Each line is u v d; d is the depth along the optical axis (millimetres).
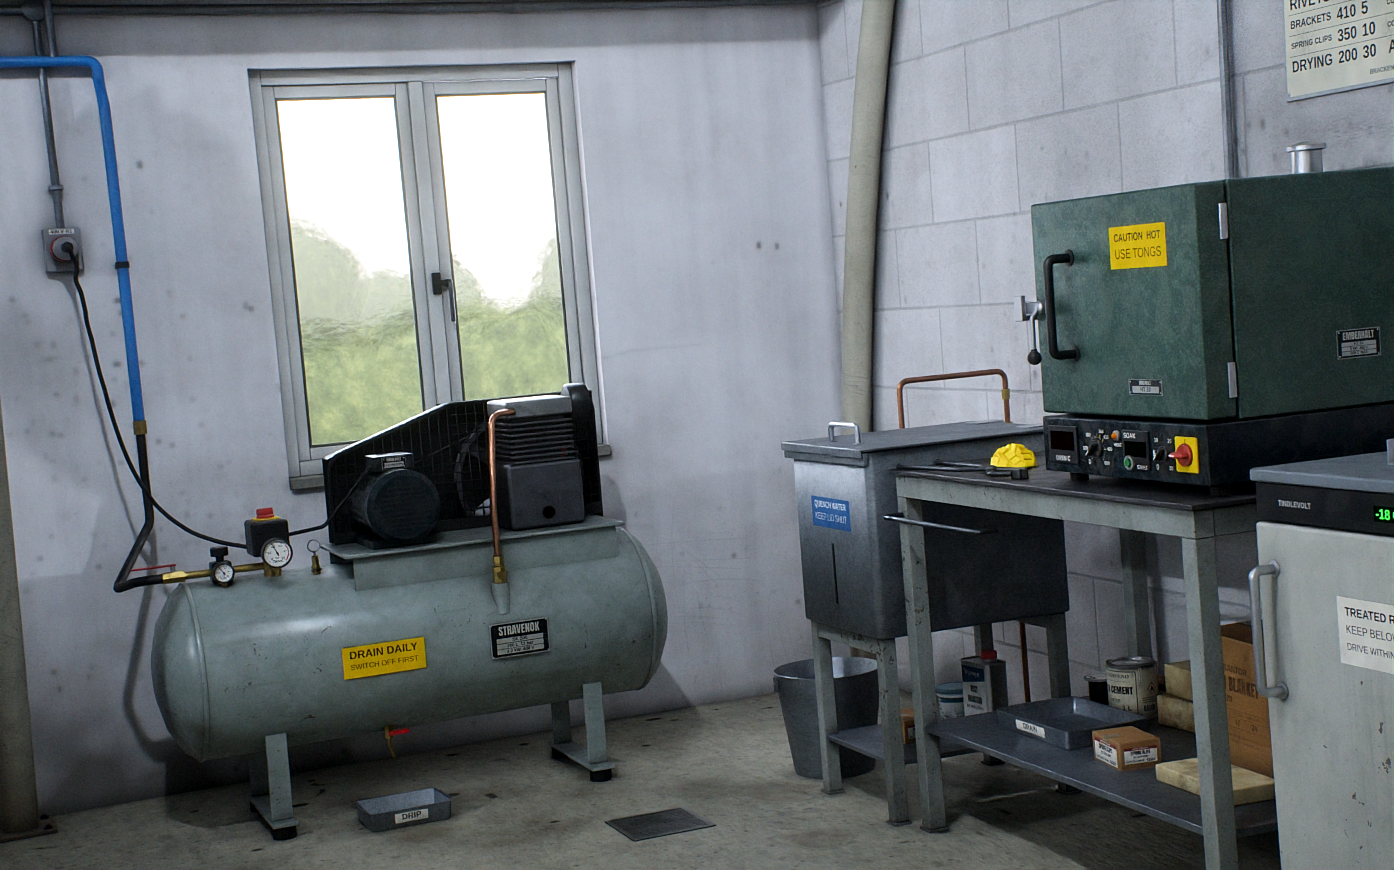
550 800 4991
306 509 5515
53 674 5292
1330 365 3538
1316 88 4008
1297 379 3514
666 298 5883
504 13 5670
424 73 5637
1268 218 3478
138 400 5231
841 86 5920
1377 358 3574
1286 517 3274
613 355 5829
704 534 5957
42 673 5282
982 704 4708
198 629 4755
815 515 4712
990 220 5207
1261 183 3470
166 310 5359
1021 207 5062
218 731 4780
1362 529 3113
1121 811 4506
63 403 5274
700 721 5748
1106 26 4651
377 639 4880
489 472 5264
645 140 5840
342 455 5218
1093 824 4420
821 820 4609
